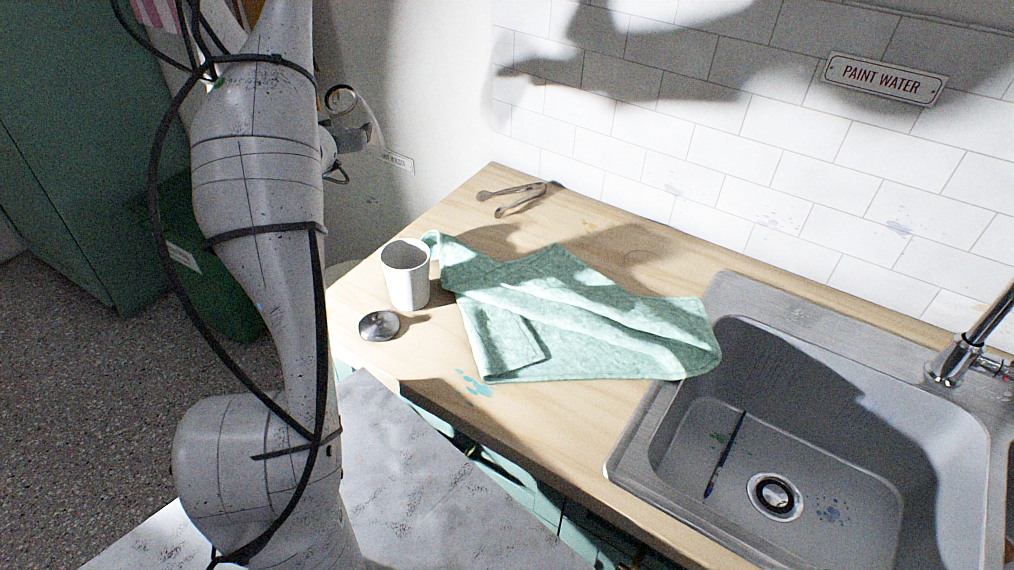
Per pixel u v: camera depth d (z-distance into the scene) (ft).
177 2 1.548
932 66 2.585
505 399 2.840
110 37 5.831
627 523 2.464
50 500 5.519
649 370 2.959
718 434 3.514
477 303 3.260
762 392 3.476
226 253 1.352
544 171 4.164
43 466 5.767
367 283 3.409
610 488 2.518
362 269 3.495
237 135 1.331
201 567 2.127
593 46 3.415
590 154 3.862
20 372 6.583
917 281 3.157
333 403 1.429
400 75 4.443
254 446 1.288
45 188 5.875
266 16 1.426
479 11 3.737
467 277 3.358
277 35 1.399
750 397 3.546
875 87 2.741
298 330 1.344
